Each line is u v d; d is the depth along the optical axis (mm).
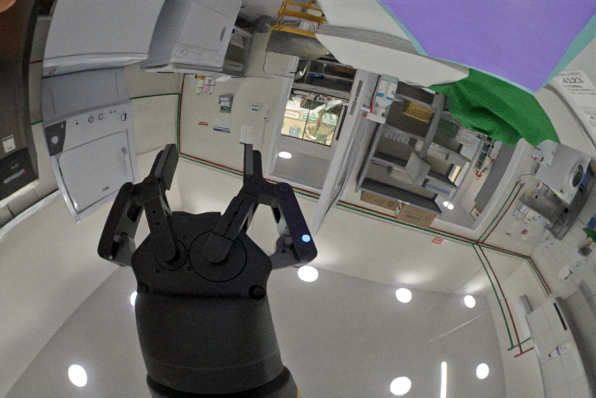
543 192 1377
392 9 100
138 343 1019
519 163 1433
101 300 1197
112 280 1587
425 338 1884
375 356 1667
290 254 107
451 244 2284
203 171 2780
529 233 1722
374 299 2648
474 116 389
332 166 1215
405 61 332
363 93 959
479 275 2409
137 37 469
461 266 2420
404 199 1888
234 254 92
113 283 1557
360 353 1722
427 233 2311
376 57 377
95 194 737
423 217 1843
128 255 72
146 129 1961
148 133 2028
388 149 1960
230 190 2808
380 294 2755
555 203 1270
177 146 2643
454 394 714
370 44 296
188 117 2376
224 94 2088
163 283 69
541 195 1412
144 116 1825
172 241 77
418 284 2837
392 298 2685
